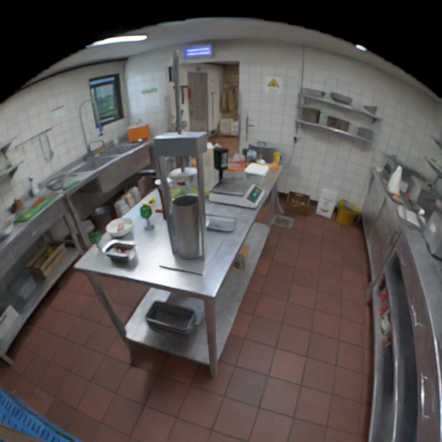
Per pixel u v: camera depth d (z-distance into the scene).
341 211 2.797
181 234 0.989
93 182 2.159
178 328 1.549
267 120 2.265
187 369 1.834
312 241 2.665
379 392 1.518
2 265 1.422
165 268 1.096
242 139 2.612
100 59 1.077
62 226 2.538
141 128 2.419
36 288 2.042
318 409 1.674
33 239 1.653
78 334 1.990
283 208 3.059
